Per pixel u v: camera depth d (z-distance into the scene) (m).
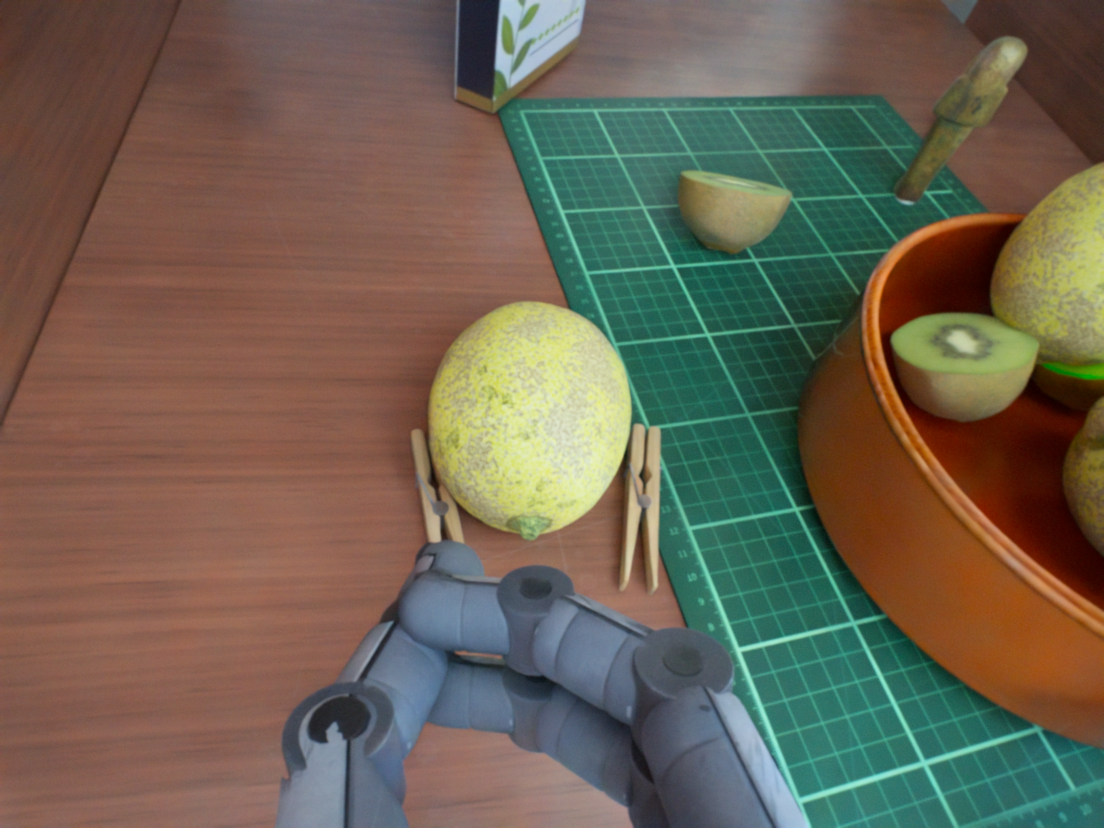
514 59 0.432
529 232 0.381
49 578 0.240
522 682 0.151
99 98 0.357
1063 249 0.270
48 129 0.309
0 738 0.210
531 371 0.230
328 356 0.313
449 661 0.157
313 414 0.293
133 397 0.286
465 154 0.416
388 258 0.355
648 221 0.397
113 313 0.311
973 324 0.307
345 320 0.326
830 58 0.557
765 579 0.274
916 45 0.594
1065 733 0.239
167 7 0.453
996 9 0.601
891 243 0.416
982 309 0.358
